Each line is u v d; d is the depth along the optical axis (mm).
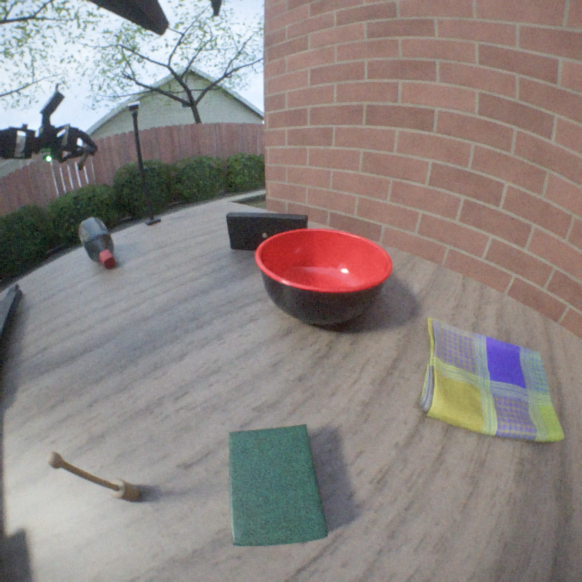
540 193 298
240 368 266
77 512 88
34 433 135
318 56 491
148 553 83
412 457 169
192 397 229
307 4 365
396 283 425
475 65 245
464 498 119
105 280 438
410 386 238
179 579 70
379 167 586
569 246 278
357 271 390
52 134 202
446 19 200
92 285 421
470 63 250
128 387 228
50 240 2352
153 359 269
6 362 202
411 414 208
